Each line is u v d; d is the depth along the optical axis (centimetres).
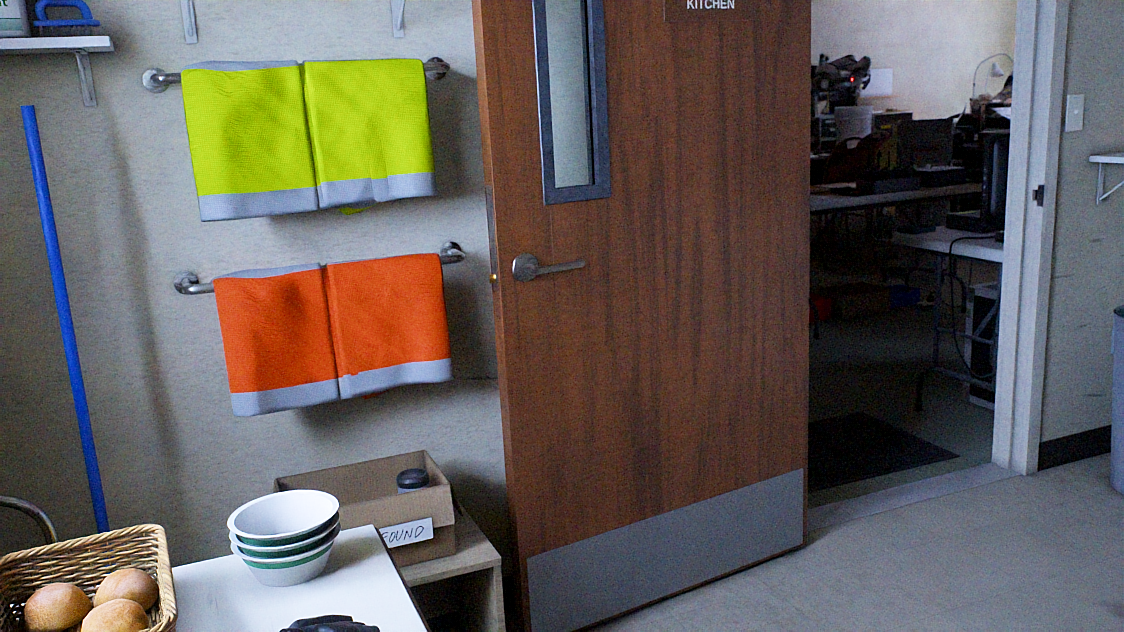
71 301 198.1
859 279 639.7
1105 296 319.6
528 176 210.0
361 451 229.0
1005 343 318.0
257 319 198.0
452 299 230.4
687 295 239.0
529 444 222.5
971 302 384.4
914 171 499.5
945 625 236.2
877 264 686.5
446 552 209.2
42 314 196.5
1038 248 302.4
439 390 233.7
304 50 206.2
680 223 233.9
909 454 341.5
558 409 225.0
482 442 240.9
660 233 231.3
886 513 297.9
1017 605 243.2
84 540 121.7
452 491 207.7
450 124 221.8
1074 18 290.1
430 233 225.1
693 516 253.1
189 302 207.2
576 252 219.9
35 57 187.1
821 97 968.3
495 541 247.9
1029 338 310.5
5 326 194.3
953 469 328.0
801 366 264.3
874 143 713.4
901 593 251.8
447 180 224.1
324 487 219.0
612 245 224.7
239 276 198.3
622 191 223.5
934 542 278.0
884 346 479.9
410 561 206.3
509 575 251.6
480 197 228.1
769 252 250.7
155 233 201.8
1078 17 290.6
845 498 310.1
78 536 207.8
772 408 261.4
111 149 195.5
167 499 213.6
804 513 275.5
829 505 304.8
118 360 203.9
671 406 242.7
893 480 321.8
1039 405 315.8
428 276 213.4
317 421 223.4
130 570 118.8
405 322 213.6
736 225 243.3
